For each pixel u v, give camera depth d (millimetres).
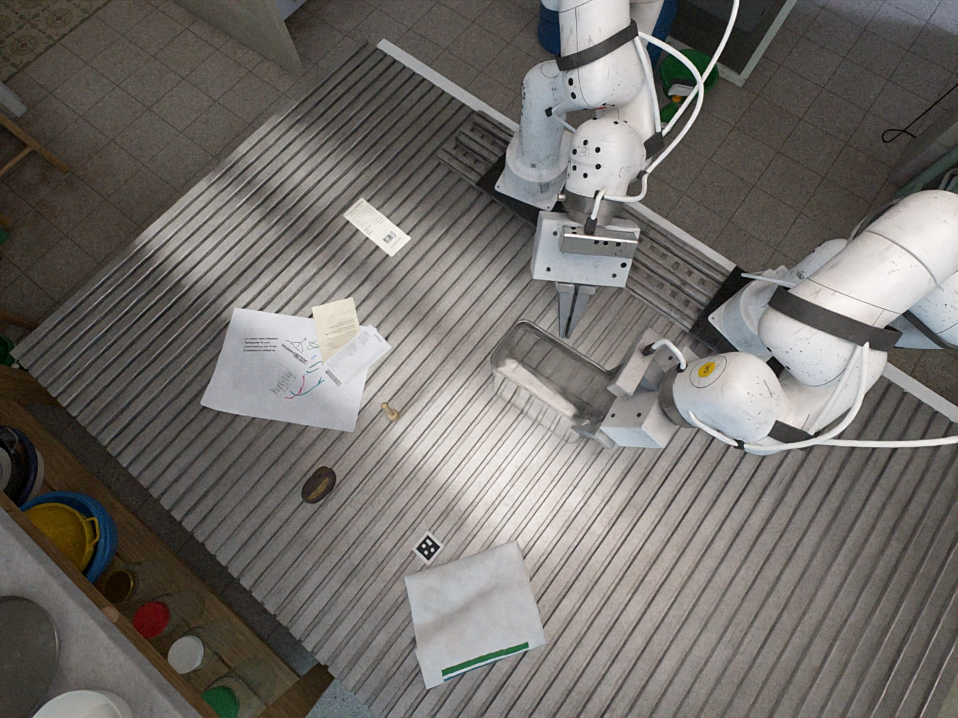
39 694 794
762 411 498
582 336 1013
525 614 838
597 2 541
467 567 868
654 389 607
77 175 2098
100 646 816
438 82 1194
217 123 2169
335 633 849
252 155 1135
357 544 901
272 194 1118
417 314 1017
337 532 896
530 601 842
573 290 698
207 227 1081
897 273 447
